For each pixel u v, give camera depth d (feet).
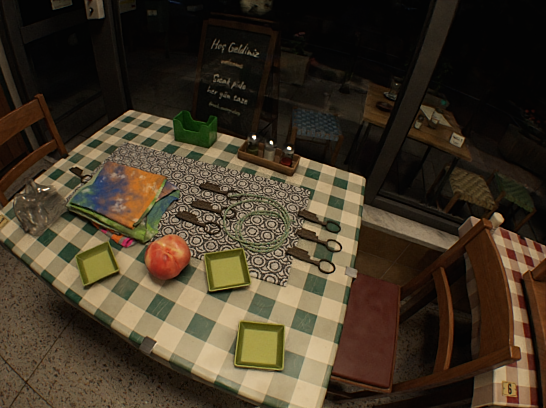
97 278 1.684
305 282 1.838
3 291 3.632
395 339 2.420
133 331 1.480
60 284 1.620
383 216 3.458
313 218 2.226
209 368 1.378
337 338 1.551
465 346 3.576
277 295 1.755
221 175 2.556
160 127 3.120
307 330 1.586
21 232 1.871
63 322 3.516
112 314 1.537
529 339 1.418
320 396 1.288
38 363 2.964
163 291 1.703
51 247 1.820
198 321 1.582
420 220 3.376
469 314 4.024
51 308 3.635
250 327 1.555
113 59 3.598
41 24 4.704
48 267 1.695
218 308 1.658
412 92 2.439
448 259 2.287
